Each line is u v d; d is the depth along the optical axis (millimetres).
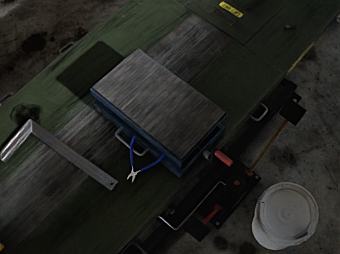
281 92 2155
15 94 1564
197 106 1388
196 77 1602
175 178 1417
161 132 1344
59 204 1370
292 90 2162
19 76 2264
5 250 1294
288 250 1846
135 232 1332
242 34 1703
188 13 1751
